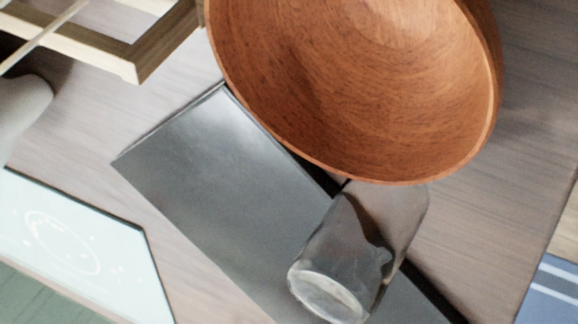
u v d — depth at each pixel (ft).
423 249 1.339
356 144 1.021
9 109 1.533
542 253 1.187
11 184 2.151
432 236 1.297
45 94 1.609
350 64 1.029
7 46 1.598
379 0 0.951
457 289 1.375
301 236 1.463
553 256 5.763
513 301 1.311
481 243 1.241
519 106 0.991
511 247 1.208
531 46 0.914
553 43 0.895
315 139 1.029
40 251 2.456
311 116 1.038
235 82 0.992
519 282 1.263
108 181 1.821
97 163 1.780
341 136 1.029
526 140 1.027
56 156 1.874
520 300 1.302
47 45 1.115
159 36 1.065
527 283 1.257
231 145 1.359
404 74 0.998
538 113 0.983
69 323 11.195
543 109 0.974
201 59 1.277
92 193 1.923
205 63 1.279
